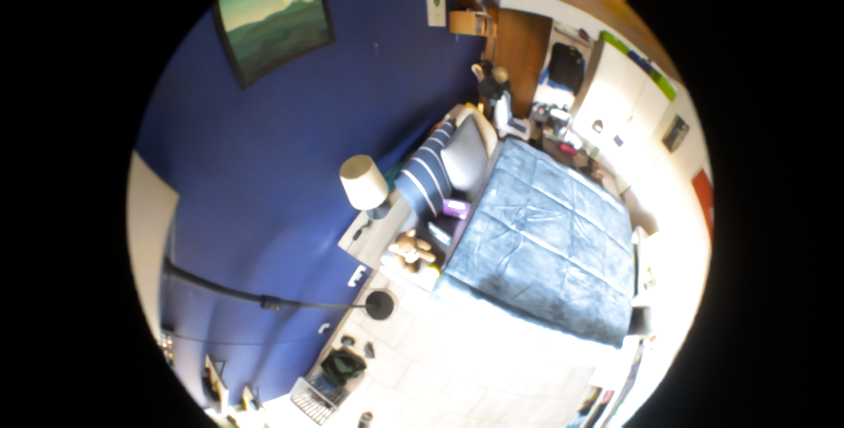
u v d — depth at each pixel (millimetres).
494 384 772
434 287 750
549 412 414
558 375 655
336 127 485
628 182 1286
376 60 453
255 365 306
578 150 1385
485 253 789
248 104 195
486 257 782
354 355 976
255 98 204
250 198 303
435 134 853
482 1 672
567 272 692
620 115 945
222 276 235
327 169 535
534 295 669
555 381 627
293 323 579
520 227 865
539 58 1272
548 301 637
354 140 589
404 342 1042
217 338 159
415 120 907
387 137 762
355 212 793
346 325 1112
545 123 2186
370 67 453
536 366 780
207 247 187
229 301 252
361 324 1120
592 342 411
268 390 333
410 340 1049
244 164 256
